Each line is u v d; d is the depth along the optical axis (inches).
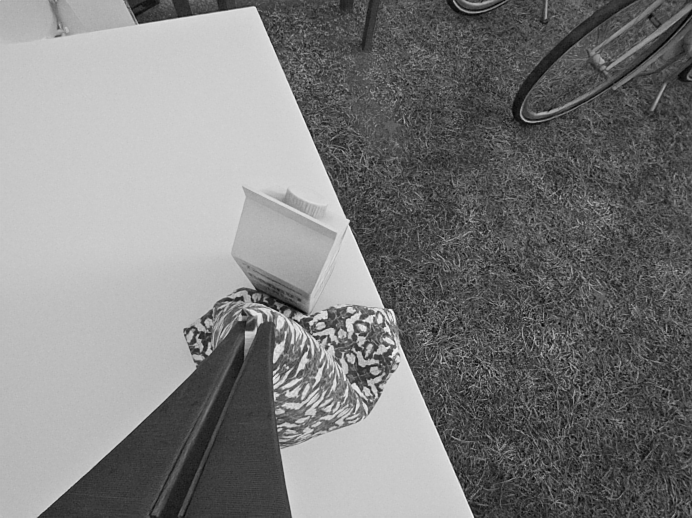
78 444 12.28
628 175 64.10
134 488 2.49
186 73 18.31
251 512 2.35
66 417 12.51
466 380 48.19
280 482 2.57
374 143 59.60
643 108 70.81
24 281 13.90
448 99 65.19
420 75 66.41
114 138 16.53
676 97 72.58
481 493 43.67
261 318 4.74
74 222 14.94
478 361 49.28
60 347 13.25
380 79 64.66
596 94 62.83
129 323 13.83
